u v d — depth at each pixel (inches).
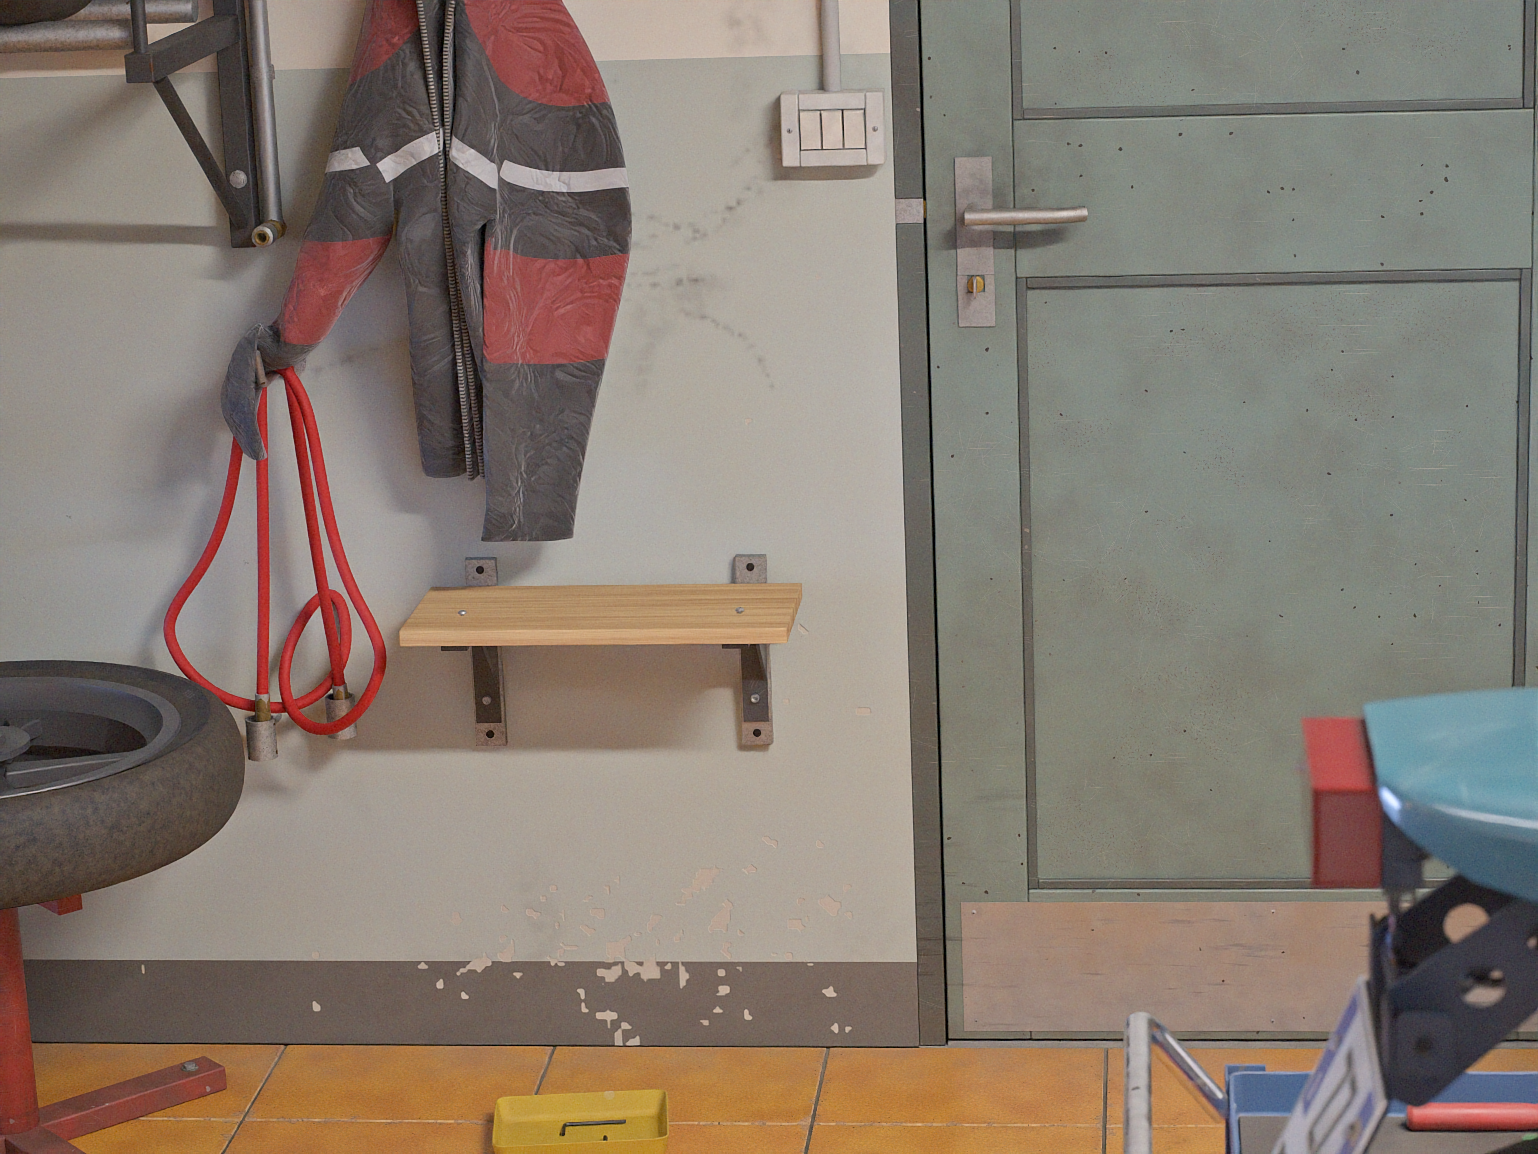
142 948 169.69
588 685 163.82
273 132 157.33
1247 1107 110.63
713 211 157.33
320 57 157.31
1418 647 159.86
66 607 165.46
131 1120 161.95
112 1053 169.81
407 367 160.68
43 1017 171.21
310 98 157.84
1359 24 152.79
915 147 155.69
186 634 165.20
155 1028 170.74
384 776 166.06
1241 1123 109.90
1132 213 155.55
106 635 165.63
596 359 158.04
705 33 155.26
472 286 153.01
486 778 165.56
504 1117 160.01
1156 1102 159.52
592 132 154.62
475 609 158.55
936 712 162.53
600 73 156.21
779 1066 165.24
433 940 168.01
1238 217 155.12
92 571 164.85
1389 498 158.18
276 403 161.77
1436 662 159.95
